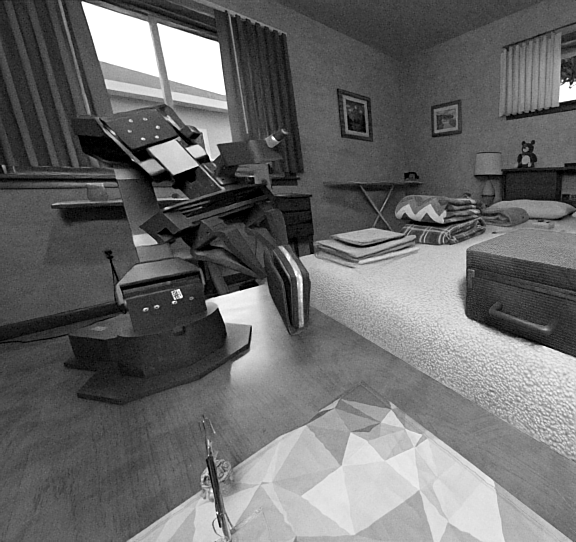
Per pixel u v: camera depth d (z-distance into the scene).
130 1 1.694
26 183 1.442
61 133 1.443
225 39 1.966
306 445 0.322
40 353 0.498
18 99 1.369
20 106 1.375
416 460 0.304
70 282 1.594
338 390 0.408
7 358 0.484
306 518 0.252
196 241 0.296
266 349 0.508
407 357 0.596
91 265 1.648
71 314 1.602
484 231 1.421
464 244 1.182
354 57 2.892
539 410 0.409
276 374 0.442
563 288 0.410
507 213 1.608
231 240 0.301
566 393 0.386
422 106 3.262
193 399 0.392
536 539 0.237
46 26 1.375
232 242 0.302
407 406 0.378
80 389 0.399
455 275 0.785
